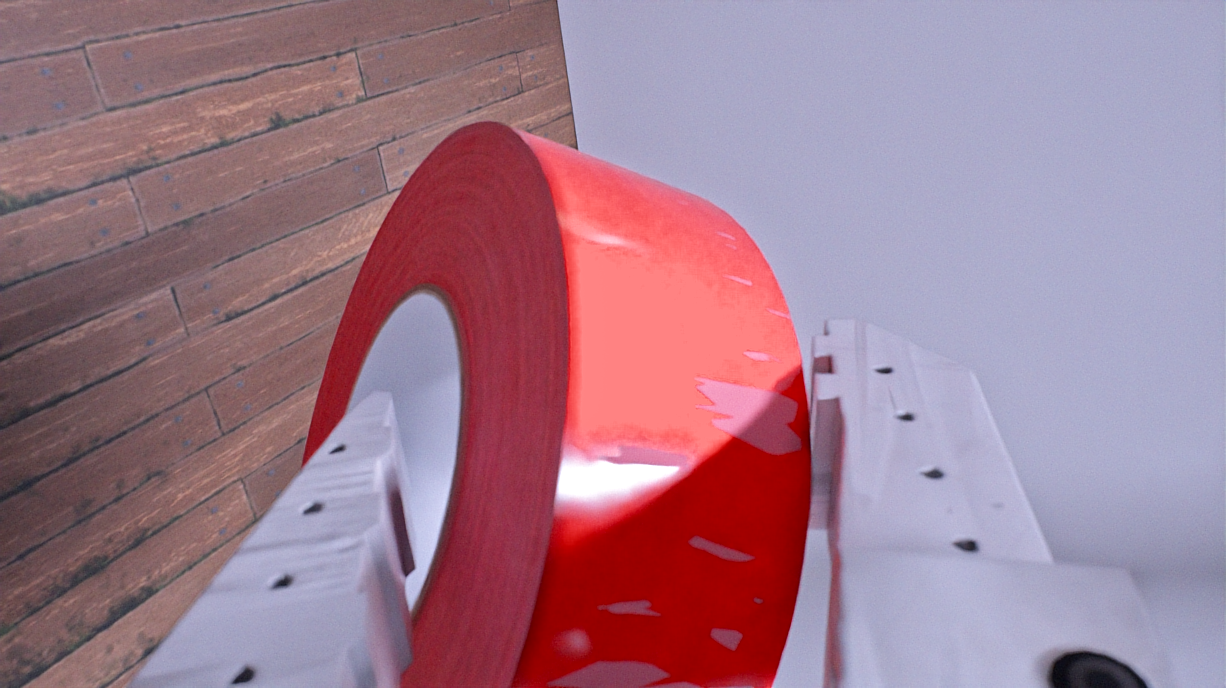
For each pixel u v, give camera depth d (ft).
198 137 0.959
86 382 0.893
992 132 1.188
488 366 0.339
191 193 0.960
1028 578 0.186
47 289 0.852
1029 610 0.179
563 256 0.305
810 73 1.277
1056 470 1.339
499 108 1.355
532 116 1.423
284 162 1.051
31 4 0.812
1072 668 0.166
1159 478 1.267
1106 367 1.240
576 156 0.369
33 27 0.816
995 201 1.222
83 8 0.849
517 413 0.309
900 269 1.331
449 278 0.396
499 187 0.368
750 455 0.315
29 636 0.880
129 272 0.915
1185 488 1.255
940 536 0.244
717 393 0.315
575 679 0.283
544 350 0.302
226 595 0.248
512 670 0.274
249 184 1.016
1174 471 1.253
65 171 0.853
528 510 0.288
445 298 0.388
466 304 0.372
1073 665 0.166
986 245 1.253
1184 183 1.102
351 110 1.123
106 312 0.901
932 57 1.187
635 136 1.466
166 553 0.989
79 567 0.912
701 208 0.389
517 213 0.347
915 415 0.301
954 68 1.179
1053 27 1.103
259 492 1.080
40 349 0.854
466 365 0.354
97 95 0.868
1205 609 1.314
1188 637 1.345
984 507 0.255
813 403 0.334
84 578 0.917
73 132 0.854
